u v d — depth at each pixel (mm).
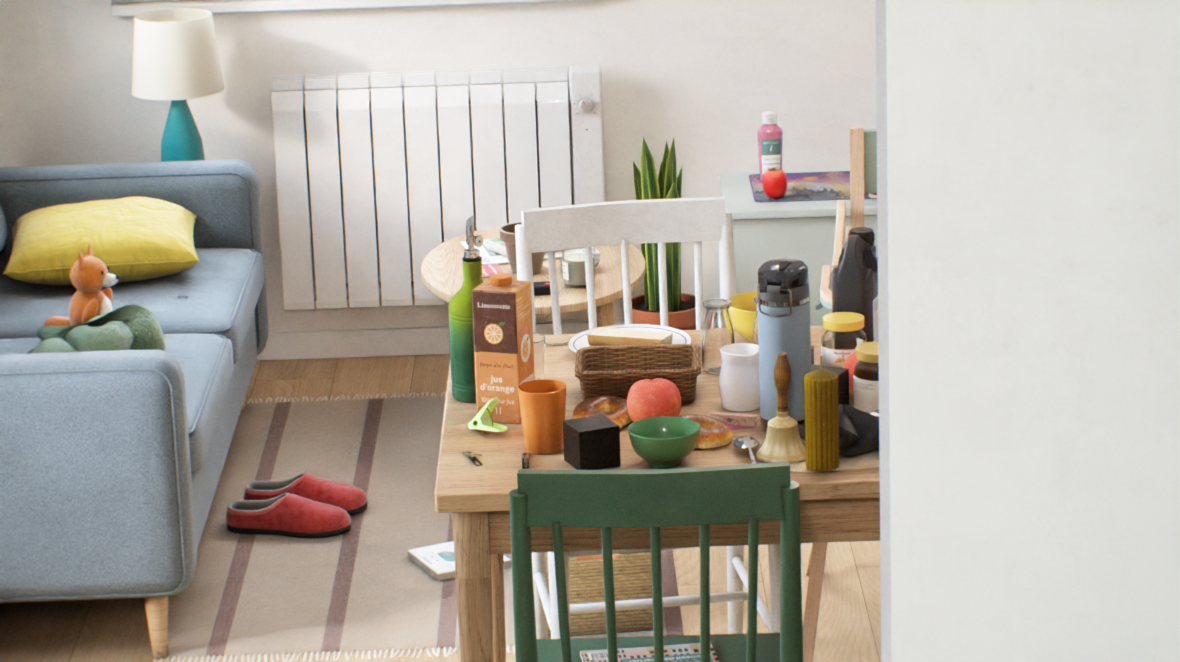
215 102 7930
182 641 6264
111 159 7965
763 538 4808
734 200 7692
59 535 6064
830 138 7974
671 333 5398
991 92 2792
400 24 7883
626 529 4802
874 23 7897
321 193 7891
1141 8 2774
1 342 6747
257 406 7712
